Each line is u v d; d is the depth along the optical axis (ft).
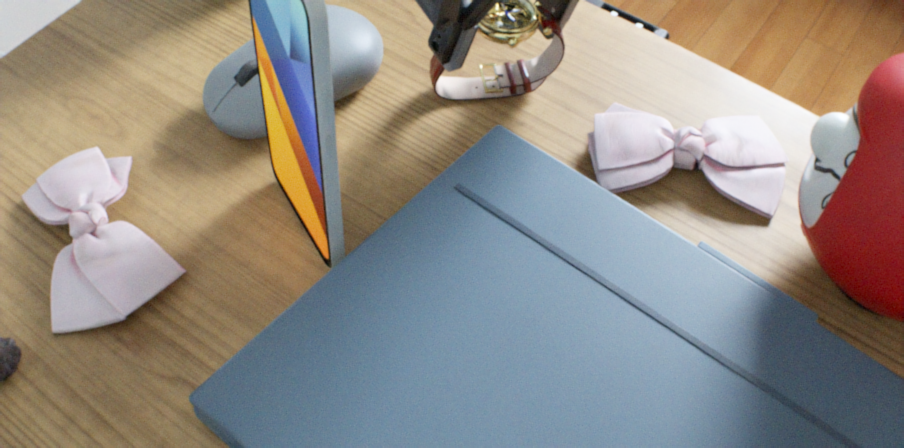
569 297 1.461
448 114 1.797
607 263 1.503
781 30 5.818
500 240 1.525
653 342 1.414
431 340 1.405
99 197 1.570
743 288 1.480
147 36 1.918
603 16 1.998
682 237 1.542
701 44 5.685
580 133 1.779
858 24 5.914
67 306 1.471
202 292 1.530
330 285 1.460
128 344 1.463
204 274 1.552
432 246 1.513
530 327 1.425
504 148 1.649
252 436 1.297
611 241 1.530
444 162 1.722
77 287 1.480
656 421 1.331
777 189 1.679
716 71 1.905
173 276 1.507
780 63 5.616
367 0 2.004
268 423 1.311
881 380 1.378
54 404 1.389
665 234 1.543
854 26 5.898
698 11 5.889
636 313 1.446
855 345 1.502
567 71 1.884
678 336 1.422
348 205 1.653
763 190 1.672
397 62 1.883
